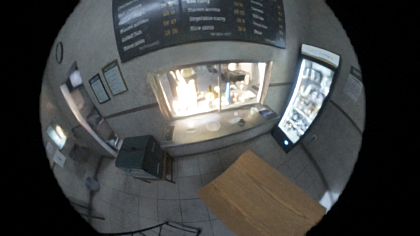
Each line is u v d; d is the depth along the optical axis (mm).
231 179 444
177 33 494
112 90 614
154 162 879
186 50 603
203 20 460
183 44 571
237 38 570
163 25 433
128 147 760
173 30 474
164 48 558
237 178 442
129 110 796
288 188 262
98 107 656
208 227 512
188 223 573
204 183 1123
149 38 466
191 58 648
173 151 1379
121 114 798
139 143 861
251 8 389
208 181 1145
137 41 450
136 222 394
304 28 409
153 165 833
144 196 864
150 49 518
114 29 310
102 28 250
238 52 666
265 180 377
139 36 431
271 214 175
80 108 902
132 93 703
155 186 1057
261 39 576
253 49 656
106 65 460
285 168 967
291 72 857
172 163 1447
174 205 815
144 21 371
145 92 732
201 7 390
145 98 765
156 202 818
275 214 163
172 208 769
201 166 1377
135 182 1050
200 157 1523
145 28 408
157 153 1029
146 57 562
